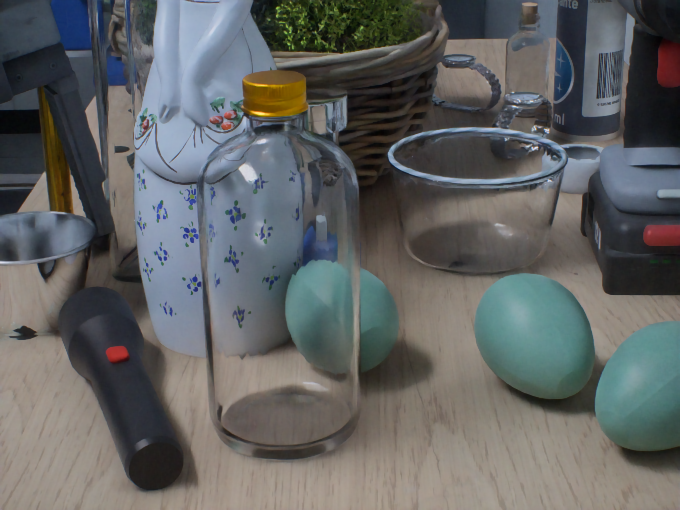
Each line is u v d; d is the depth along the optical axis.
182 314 0.733
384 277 0.851
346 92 0.889
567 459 0.636
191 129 0.694
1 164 3.980
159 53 0.693
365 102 0.956
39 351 0.757
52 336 0.775
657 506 0.596
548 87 1.292
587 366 0.669
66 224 0.817
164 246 0.720
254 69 0.701
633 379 0.617
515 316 0.673
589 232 0.889
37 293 0.760
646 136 0.842
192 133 0.693
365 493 0.610
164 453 0.610
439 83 1.314
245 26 0.702
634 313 0.792
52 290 0.764
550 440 0.653
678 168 0.835
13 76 0.738
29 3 0.731
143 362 0.741
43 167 3.945
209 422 0.675
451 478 0.621
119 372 0.663
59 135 0.795
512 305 0.677
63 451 0.651
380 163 0.992
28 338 0.773
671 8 0.710
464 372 0.723
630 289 0.816
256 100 0.594
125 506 0.603
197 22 0.696
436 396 0.698
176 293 0.728
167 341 0.753
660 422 0.612
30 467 0.637
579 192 0.995
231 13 0.685
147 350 0.756
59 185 0.868
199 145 0.692
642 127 0.842
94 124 1.196
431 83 1.003
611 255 0.810
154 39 0.698
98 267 0.874
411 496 0.607
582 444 0.649
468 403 0.690
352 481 0.620
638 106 0.838
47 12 0.735
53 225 0.820
